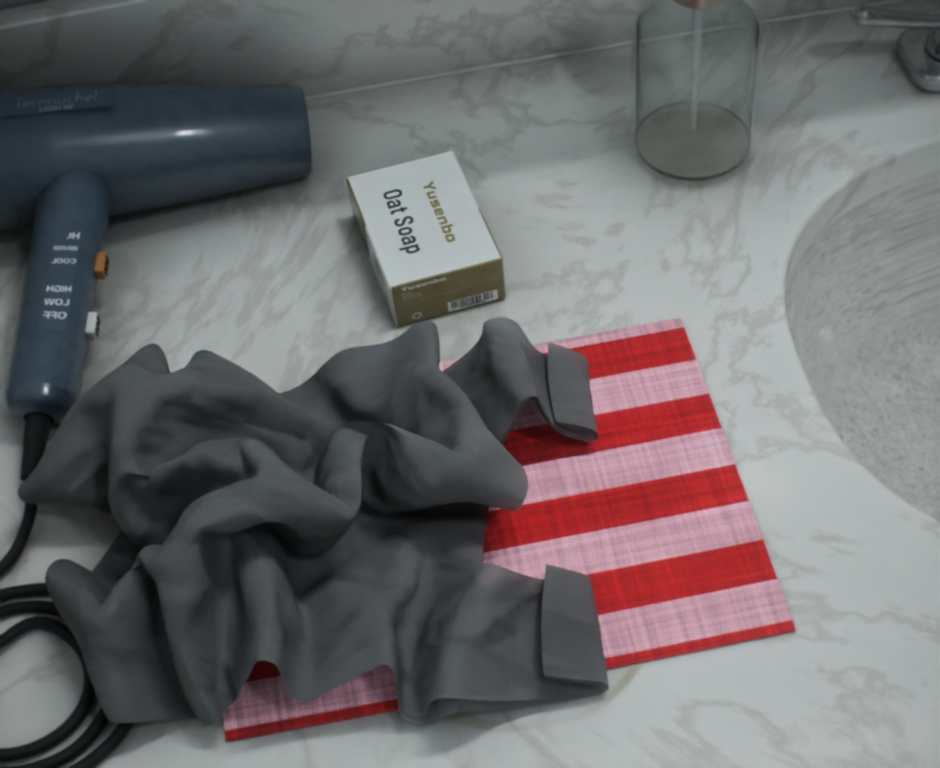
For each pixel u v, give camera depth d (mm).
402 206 877
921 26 931
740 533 769
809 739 702
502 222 911
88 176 877
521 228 907
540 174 932
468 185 884
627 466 798
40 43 916
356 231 915
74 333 837
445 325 866
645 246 891
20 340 831
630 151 939
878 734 700
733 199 909
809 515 774
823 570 755
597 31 987
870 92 956
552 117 962
